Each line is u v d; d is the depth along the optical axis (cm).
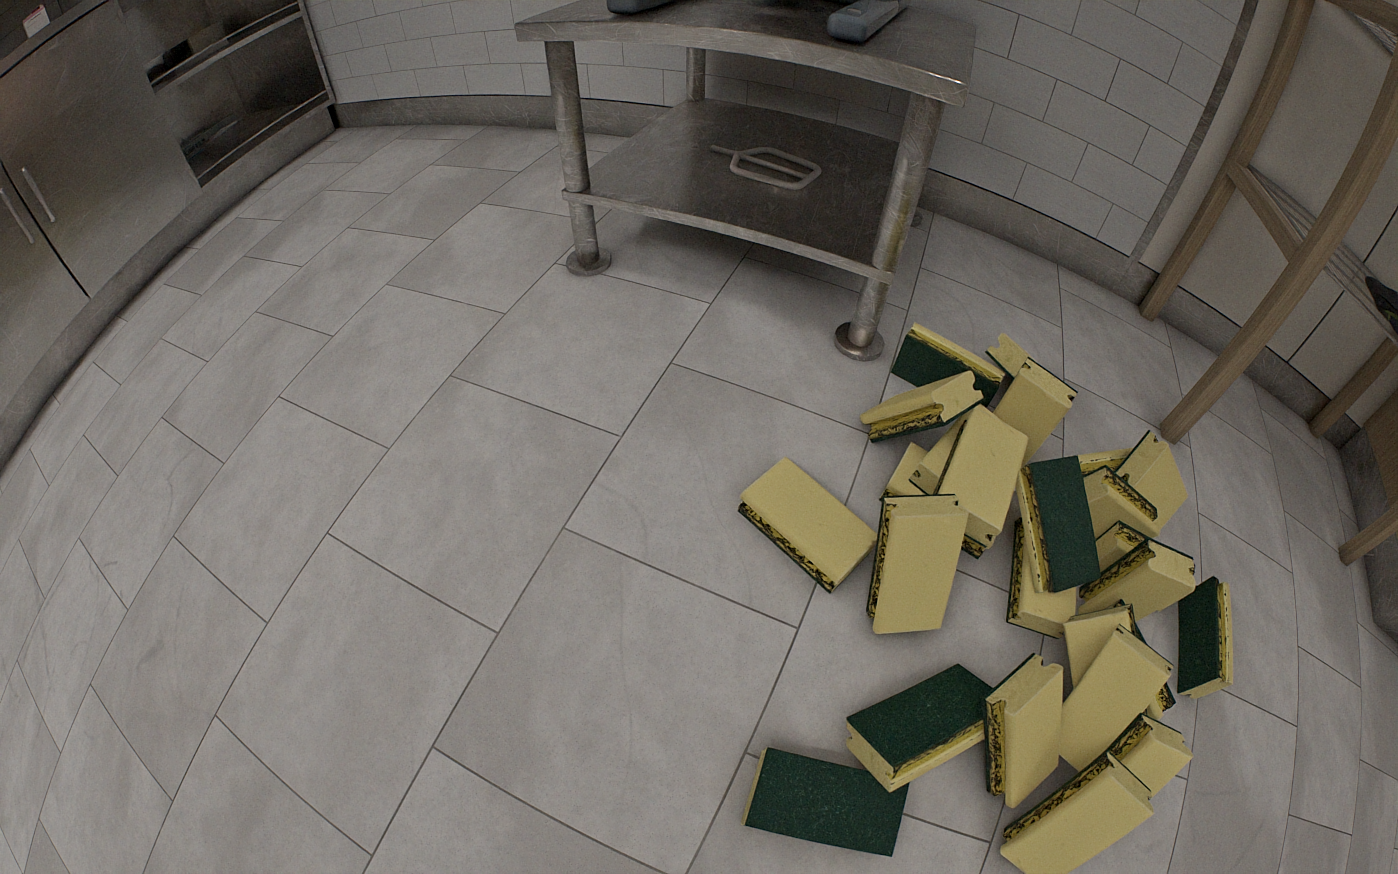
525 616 62.9
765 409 76.3
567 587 64.5
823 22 50.4
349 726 56.3
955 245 97.4
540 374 80.3
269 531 68.7
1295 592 59.1
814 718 56.8
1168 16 40.8
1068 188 81.8
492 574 65.4
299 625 62.1
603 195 77.2
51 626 60.3
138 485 73.9
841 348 81.0
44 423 85.8
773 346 82.2
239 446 76.5
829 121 96.6
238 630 61.6
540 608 63.3
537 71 109.8
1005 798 48.7
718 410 76.3
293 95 131.8
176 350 91.2
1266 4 23.7
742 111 94.5
